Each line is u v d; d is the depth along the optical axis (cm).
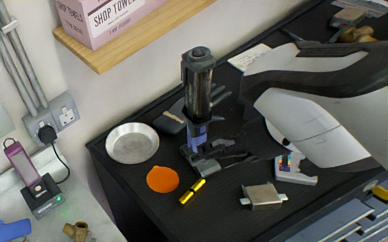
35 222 92.1
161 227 80.2
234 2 103.4
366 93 30.4
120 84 101.6
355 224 85.0
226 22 107.0
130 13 69.4
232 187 82.3
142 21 71.2
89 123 105.6
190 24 100.3
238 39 114.7
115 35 70.6
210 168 84.1
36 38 79.2
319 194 76.7
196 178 86.1
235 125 92.4
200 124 74.3
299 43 46.0
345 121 32.6
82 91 96.1
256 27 115.2
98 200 135.5
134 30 70.2
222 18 105.1
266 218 76.3
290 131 48.0
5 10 69.9
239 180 82.9
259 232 75.0
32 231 90.7
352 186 75.3
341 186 75.8
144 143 96.5
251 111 89.0
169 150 93.3
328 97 33.8
